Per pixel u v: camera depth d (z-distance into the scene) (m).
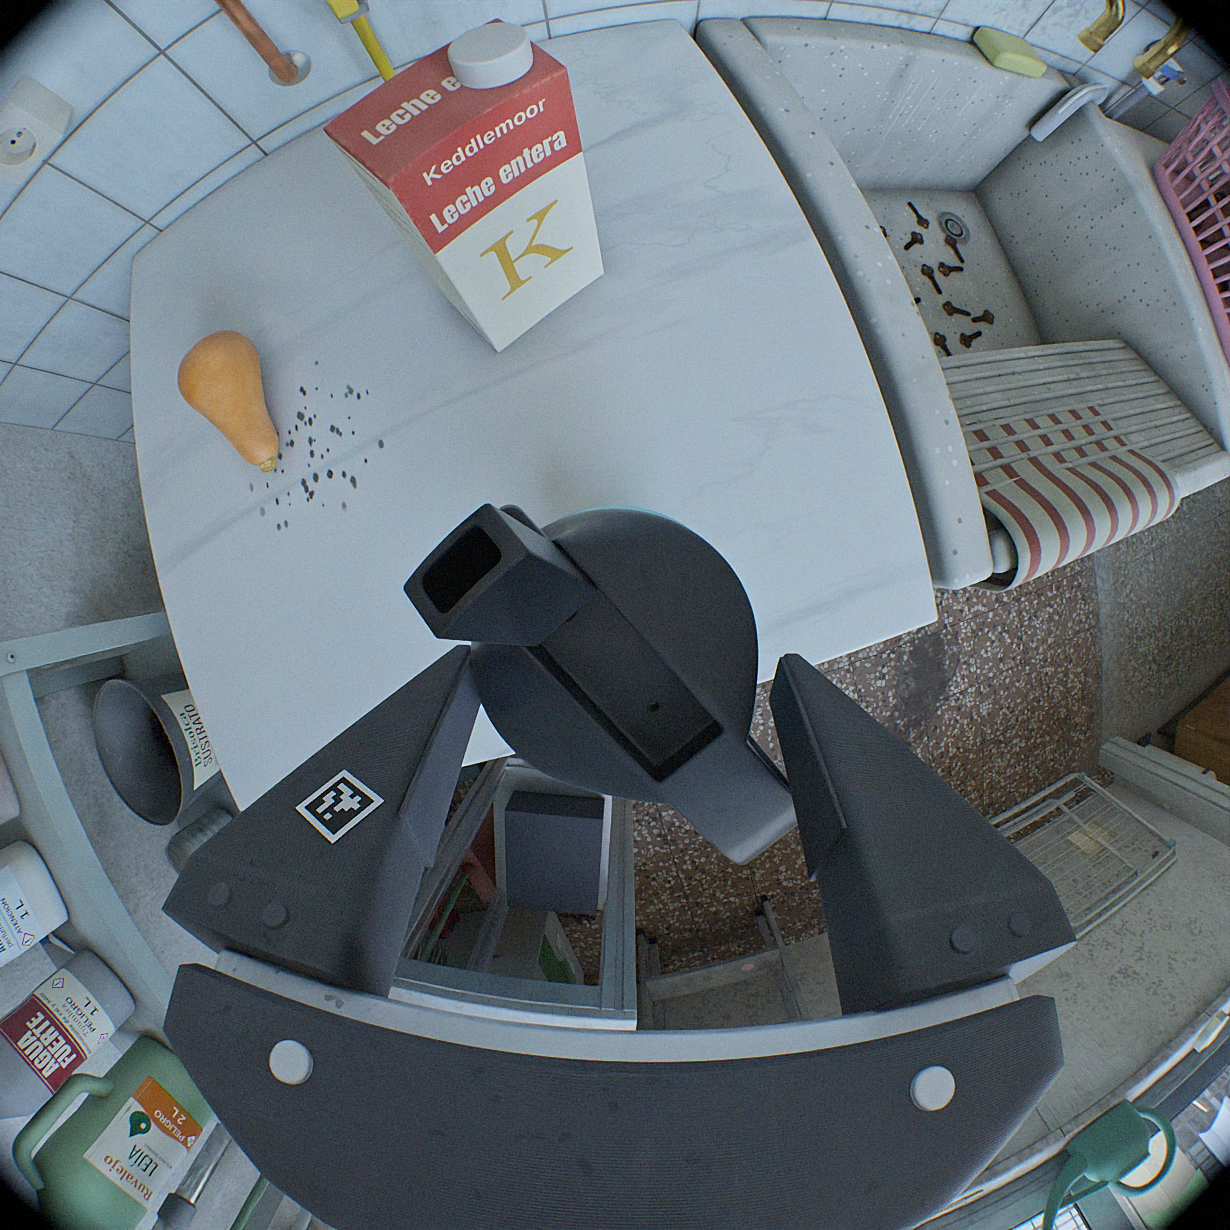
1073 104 0.235
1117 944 0.662
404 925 0.075
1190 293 0.260
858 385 0.308
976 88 0.284
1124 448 0.329
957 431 0.309
